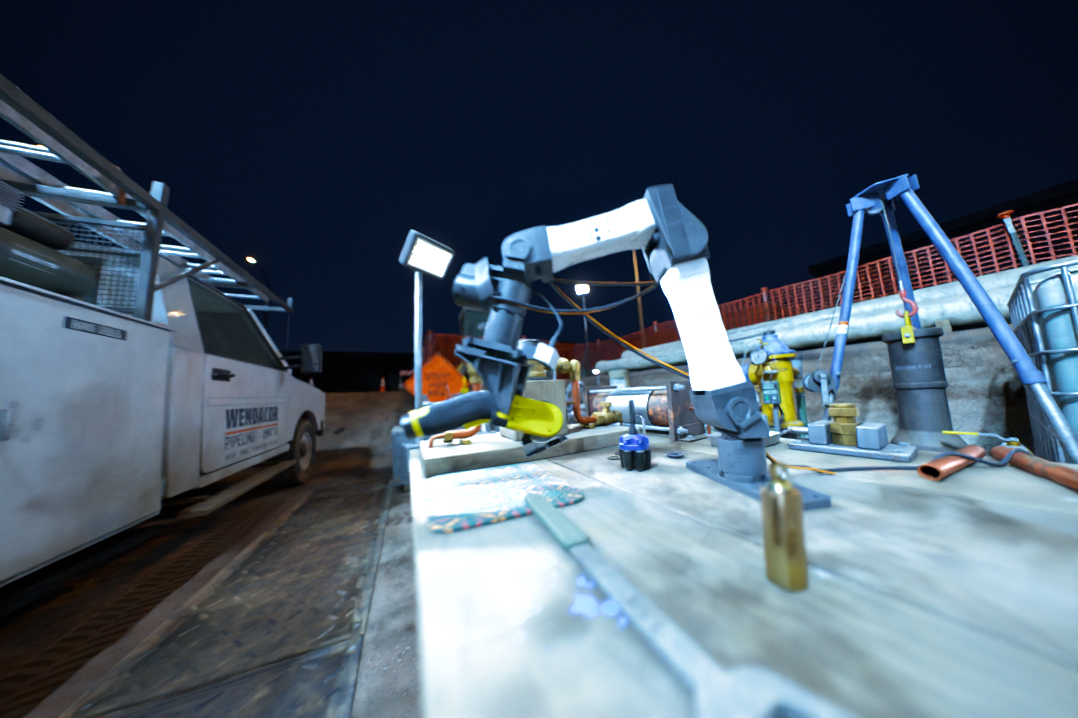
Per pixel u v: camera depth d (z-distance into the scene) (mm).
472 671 131
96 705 705
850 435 463
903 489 296
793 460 452
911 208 1229
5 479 652
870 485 318
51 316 764
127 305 1150
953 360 1938
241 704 740
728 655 130
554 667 132
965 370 1883
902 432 1286
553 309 420
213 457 1561
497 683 125
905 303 1428
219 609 1121
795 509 172
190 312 1473
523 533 277
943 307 2131
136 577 1323
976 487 279
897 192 1273
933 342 1197
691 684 113
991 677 101
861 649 123
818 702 98
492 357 380
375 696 783
